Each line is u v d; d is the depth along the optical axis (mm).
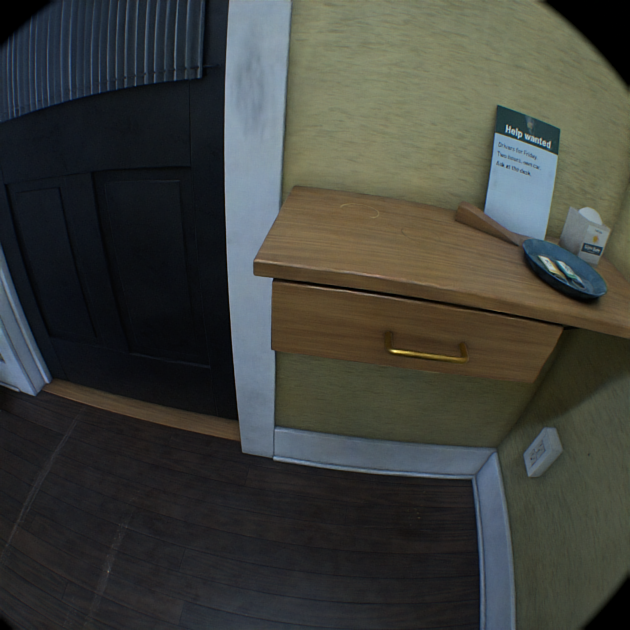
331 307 440
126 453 1127
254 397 991
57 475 1008
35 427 1140
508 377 466
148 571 822
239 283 773
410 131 548
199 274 917
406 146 566
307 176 631
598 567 402
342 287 428
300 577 862
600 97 392
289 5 416
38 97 609
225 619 743
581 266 475
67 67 570
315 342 477
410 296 412
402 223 533
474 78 459
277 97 527
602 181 498
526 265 471
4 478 938
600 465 518
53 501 928
